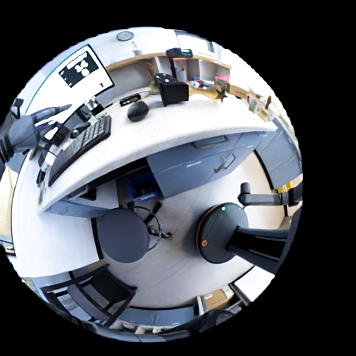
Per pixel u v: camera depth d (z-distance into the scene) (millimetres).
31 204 319
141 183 970
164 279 672
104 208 761
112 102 366
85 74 107
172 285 607
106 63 396
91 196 595
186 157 300
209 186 900
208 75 222
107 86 214
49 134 266
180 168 370
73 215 734
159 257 802
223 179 863
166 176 412
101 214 937
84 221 952
